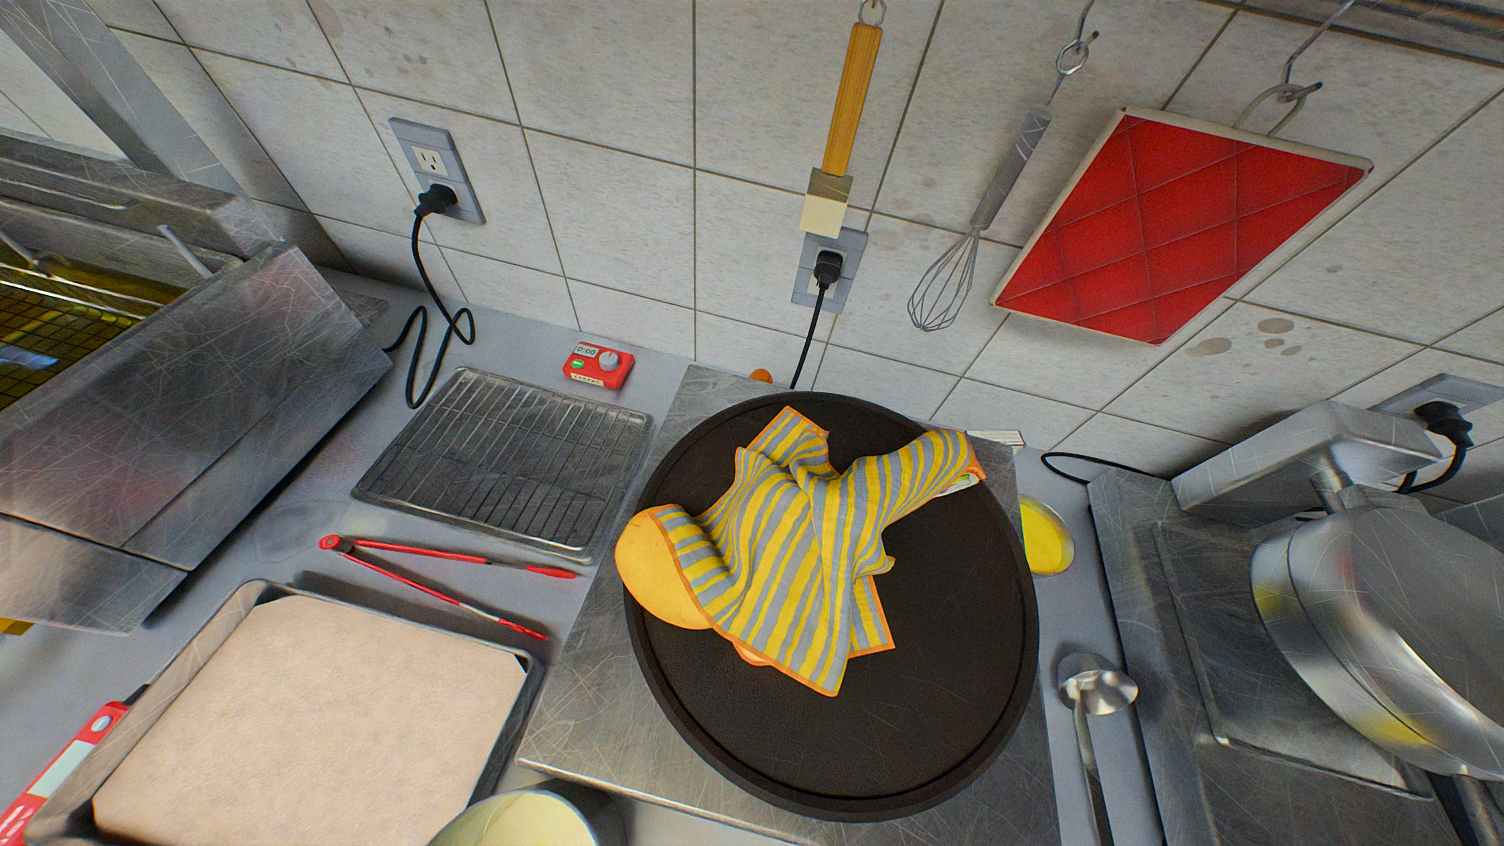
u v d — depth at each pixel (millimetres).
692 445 463
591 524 556
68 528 370
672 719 324
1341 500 443
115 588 407
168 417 413
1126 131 326
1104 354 562
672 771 335
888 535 433
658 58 416
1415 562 379
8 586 347
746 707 340
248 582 436
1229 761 429
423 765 400
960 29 355
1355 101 339
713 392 541
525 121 490
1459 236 389
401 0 425
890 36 368
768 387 556
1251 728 445
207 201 425
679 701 337
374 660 439
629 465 608
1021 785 356
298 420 526
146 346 388
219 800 371
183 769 379
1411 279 423
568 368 664
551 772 327
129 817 359
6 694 406
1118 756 486
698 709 335
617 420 646
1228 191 341
